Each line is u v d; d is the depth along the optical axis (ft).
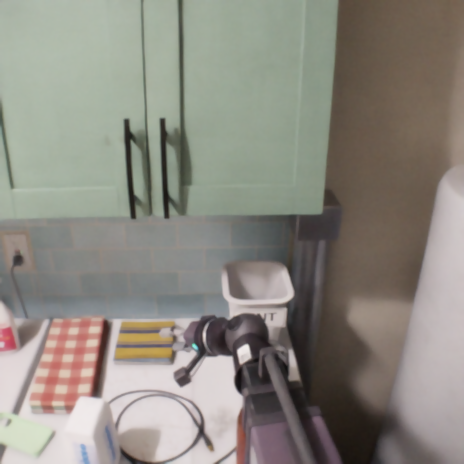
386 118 4.046
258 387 1.979
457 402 3.309
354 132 4.084
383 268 4.716
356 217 4.444
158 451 3.054
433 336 3.462
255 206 3.137
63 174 2.970
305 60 2.749
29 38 2.587
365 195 4.353
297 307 4.419
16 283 4.492
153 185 3.022
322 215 3.937
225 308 4.778
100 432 2.604
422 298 3.658
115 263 4.470
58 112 2.796
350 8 3.622
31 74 2.680
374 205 4.404
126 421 3.285
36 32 2.577
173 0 2.548
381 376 5.378
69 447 2.547
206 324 2.632
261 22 2.661
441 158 4.243
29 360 3.828
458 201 3.120
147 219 4.299
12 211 3.023
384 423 4.468
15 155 2.888
